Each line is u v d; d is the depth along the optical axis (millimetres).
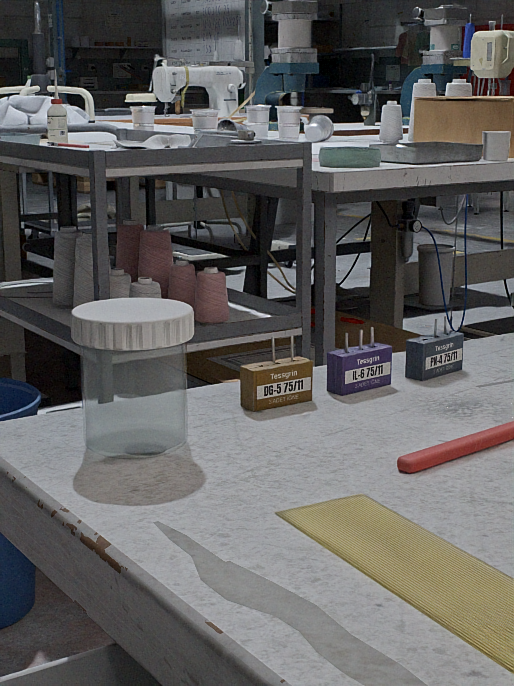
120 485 502
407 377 682
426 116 2576
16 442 563
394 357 733
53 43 8680
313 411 614
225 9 7279
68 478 511
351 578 407
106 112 6129
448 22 4287
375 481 506
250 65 5871
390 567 412
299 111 2893
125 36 12355
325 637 364
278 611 382
